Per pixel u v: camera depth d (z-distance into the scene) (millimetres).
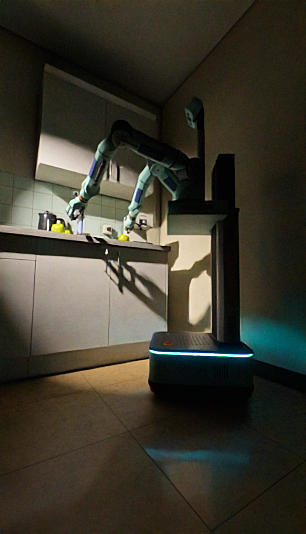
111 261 1713
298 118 1425
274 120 1557
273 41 1596
